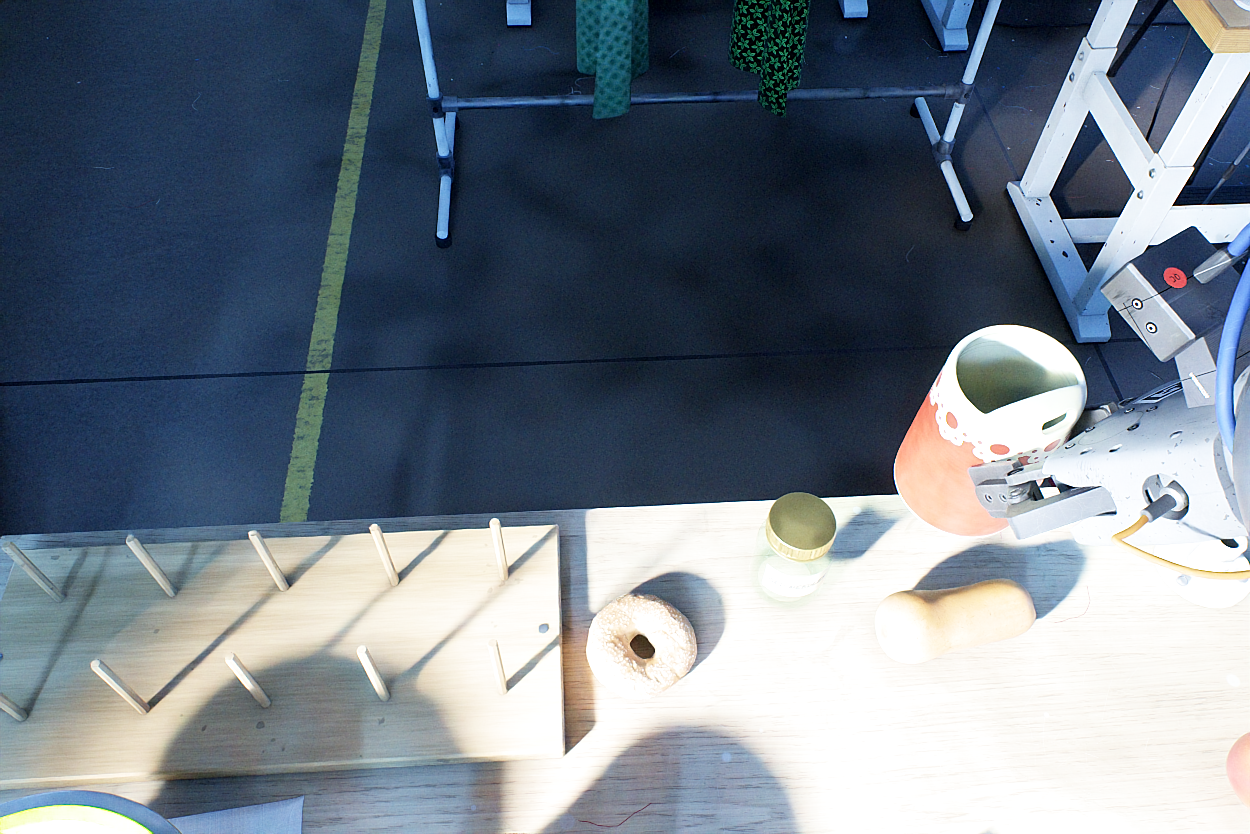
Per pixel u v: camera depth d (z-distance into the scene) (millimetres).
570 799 725
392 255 2215
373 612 795
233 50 2697
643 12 1947
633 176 2393
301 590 806
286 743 730
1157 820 721
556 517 872
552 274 2184
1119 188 2387
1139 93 2627
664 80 2637
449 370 2012
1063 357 536
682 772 738
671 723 761
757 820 718
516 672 765
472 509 1810
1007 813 723
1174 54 2741
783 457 1889
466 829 711
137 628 784
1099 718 767
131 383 1981
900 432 1929
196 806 719
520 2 2759
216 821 712
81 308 2104
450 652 775
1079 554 856
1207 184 2401
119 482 1836
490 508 1812
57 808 602
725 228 2283
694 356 2042
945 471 561
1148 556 385
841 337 2080
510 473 1859
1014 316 2123
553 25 2792
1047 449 521
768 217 2308
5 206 2299
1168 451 400
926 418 562
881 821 718
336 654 773
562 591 828
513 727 739
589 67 2030
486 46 2724
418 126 2502
